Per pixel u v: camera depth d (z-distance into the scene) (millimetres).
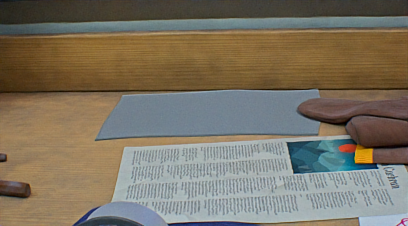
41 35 1222
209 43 1187
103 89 1230
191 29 1209
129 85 1223
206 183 925
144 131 1076
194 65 1200
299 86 1188
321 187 897
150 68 1210
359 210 842
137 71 1215
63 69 1229
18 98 1228
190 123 1094
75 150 1033
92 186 935
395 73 1163
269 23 1191
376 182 900
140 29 1220
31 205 897
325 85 1182
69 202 900
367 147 967
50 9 1229
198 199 889
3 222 863
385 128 951
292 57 1177
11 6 1236
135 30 1221
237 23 1197
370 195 872
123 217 672
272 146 1008
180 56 1199
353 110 1049
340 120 1051
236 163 969
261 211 854
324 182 908
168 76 1210
